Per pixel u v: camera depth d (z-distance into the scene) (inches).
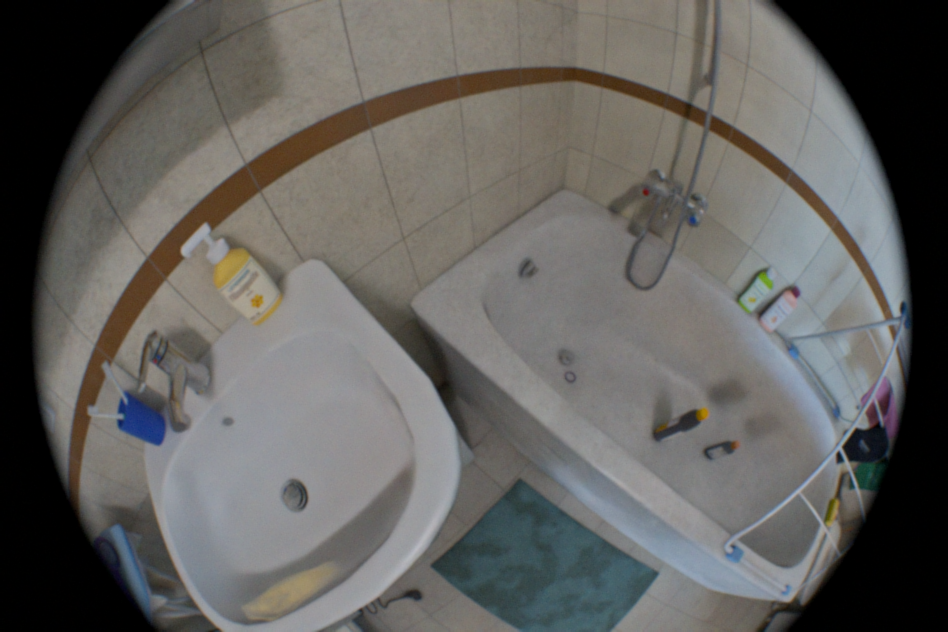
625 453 17.62
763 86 6.86
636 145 24.30
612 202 32.69
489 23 12.51
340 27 7.58
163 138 4.61
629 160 26.45
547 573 27.68
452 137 18.89
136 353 7.83
